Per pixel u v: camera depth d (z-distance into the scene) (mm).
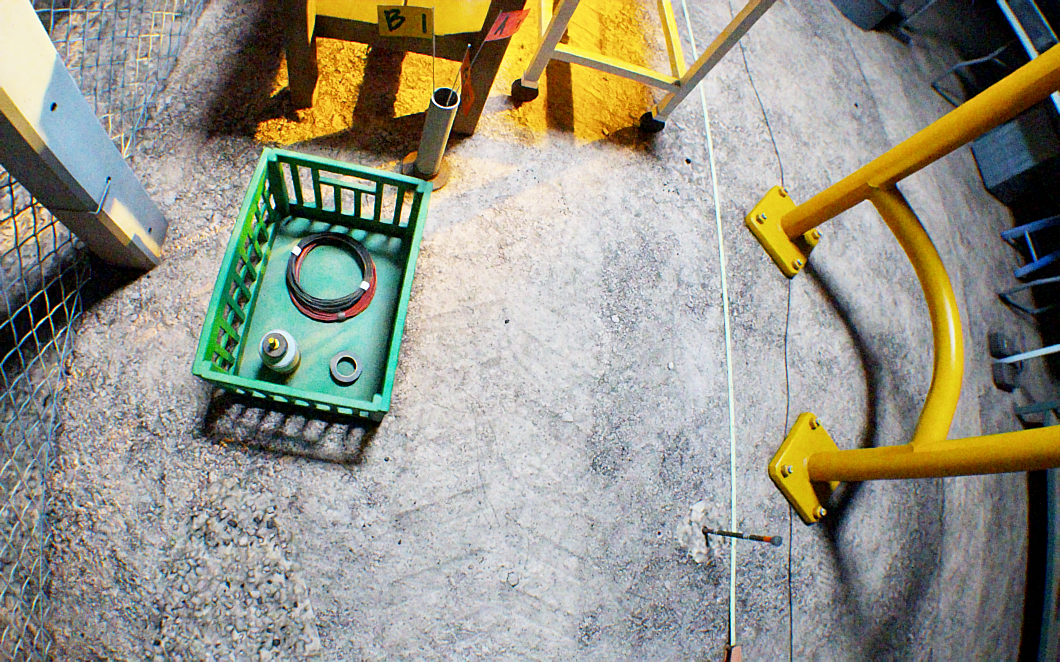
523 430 1001
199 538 754
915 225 1026
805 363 1300
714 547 1066
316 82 978
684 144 1345
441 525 905
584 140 1236
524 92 1165
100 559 680
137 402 776
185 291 853
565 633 920
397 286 984
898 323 1514
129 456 748
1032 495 1718
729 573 1067
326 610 798
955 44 2993
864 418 1338
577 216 1168
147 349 804
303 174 984
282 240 931
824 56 1843
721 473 1124
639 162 1276
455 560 895
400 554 867
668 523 1048
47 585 624
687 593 1022
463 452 953
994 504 1546
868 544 1235
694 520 1067
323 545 829
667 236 1242
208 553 750
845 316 1411
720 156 1392
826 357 1336
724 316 1239
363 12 842
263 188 769
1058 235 2871
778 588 1100
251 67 1002
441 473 930
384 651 809
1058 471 1503
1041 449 595
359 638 802
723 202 1343
